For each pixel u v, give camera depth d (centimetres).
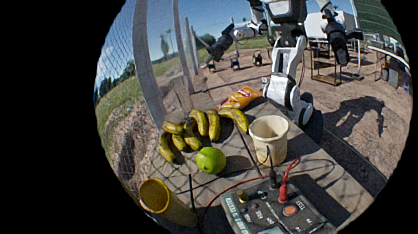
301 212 12.7
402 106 93.0
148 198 10.9
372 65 304.3
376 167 55.6
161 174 26.3
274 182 17.0
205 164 24.9
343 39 32.1
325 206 15.4
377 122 100.8
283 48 75.2
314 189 20.2
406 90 116.8
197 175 27.5
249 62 497.9
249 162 30.7
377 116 109.1
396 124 77.8
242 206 15.5
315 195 18.8
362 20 159.0
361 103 143.4
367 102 141.2
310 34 382.0
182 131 35.2
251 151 34.1
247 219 13.1
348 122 119.6
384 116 102.7
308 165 26.5
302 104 108.2
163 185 14.2
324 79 229.5
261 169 28.2
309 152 30.0
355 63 334.5
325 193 18.3
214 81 336.5
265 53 675.1
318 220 10.1
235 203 16.1
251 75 331.3
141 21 56.0
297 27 71.7
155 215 11.0
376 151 70.2
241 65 468.2
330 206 14.8
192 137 36.4
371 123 104.2
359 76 216.0
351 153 83.6
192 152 35.1
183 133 36.0
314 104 167.2
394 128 75.8
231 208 15.2
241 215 13.9
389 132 77.4
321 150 29.5
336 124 122.6
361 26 169.5
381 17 98.5
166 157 29.7
